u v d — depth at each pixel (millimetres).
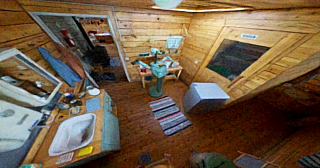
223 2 729
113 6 1318
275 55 986
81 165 1175
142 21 1609
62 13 1209
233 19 1233
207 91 1474
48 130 889
